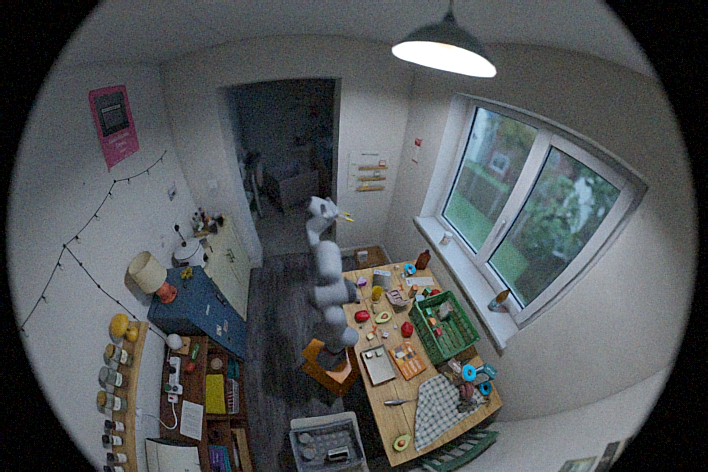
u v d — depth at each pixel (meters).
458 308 1.115
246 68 0.963
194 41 0.562
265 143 3.912
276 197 2.854
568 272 0.571
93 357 0.249
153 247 0.902
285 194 2.730
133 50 0.283
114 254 0.546
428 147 1.370
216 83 0.955
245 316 1.710
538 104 0.486
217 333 1.074
